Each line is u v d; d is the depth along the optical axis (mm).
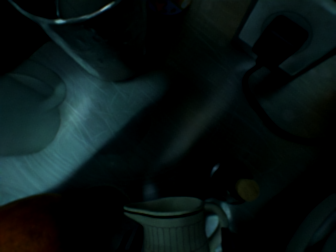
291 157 225
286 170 222
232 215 214
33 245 134
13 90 249
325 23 149
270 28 162
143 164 227
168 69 250
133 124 236
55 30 143
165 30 261
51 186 225
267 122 231
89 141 233
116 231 214
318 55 173
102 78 238
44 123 240
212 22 262
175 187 221
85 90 247
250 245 208
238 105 238
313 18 152
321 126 231
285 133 224
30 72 253
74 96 246
